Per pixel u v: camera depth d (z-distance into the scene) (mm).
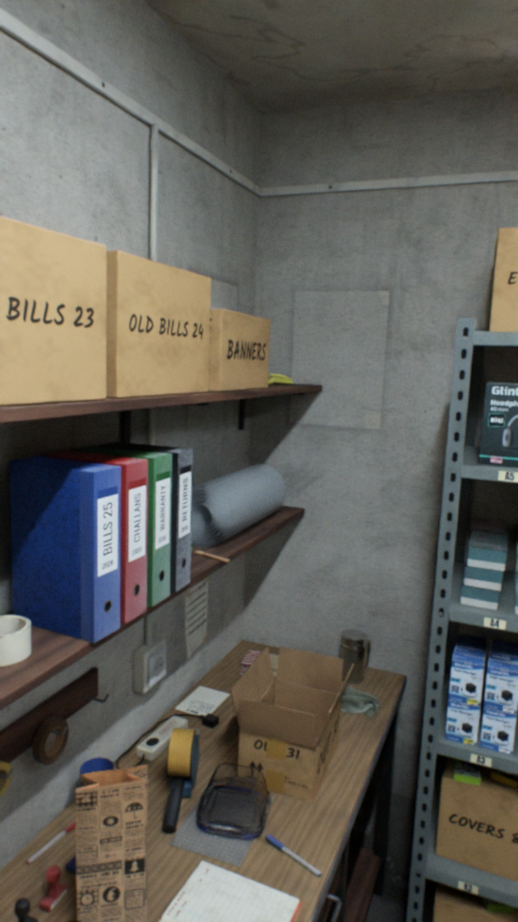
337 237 2035
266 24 1517
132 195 1466
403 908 2163
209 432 1946
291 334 2135
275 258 2122
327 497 2161
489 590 1618
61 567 1112
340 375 2090
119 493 1123
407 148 1922
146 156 1503
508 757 1625
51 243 888
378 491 2092
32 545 1135
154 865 1287
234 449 2131
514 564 1929
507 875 1705
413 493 2049
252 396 1563
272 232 2114
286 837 1377
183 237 1694
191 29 1554
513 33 1515
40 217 1203
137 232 1498
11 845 1294
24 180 1157
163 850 1327
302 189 2045
